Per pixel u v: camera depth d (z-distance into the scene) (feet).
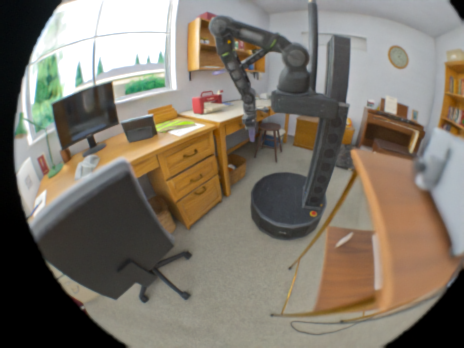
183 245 2.666
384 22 3.571
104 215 0.583
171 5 2.666
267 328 1.042
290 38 6.838
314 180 2.652
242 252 2.691
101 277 0.346
